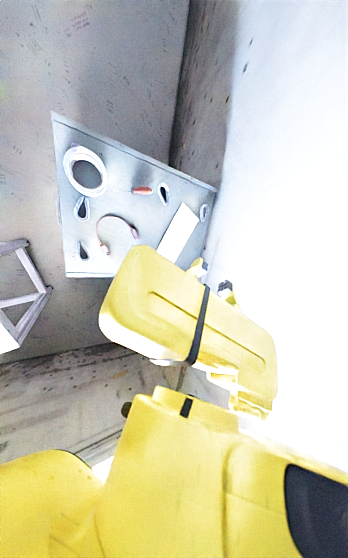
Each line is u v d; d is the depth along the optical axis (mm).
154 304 103
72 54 747
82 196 442
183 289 121
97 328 1409
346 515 52
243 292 588
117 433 879
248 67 552
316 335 395
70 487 87
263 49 503
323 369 384
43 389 1026
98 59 792
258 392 124
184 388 1002
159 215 591
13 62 679
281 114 458
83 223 482
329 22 363
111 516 58
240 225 594
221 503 54
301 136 415
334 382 366
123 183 492
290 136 438
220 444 64
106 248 531
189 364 87
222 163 671
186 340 90
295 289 434
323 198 378
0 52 655
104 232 521
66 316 1230
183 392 1015
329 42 363
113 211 510
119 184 488
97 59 790
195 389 889
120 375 1224
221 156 676
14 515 61
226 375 132
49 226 959
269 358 152
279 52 460
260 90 514
